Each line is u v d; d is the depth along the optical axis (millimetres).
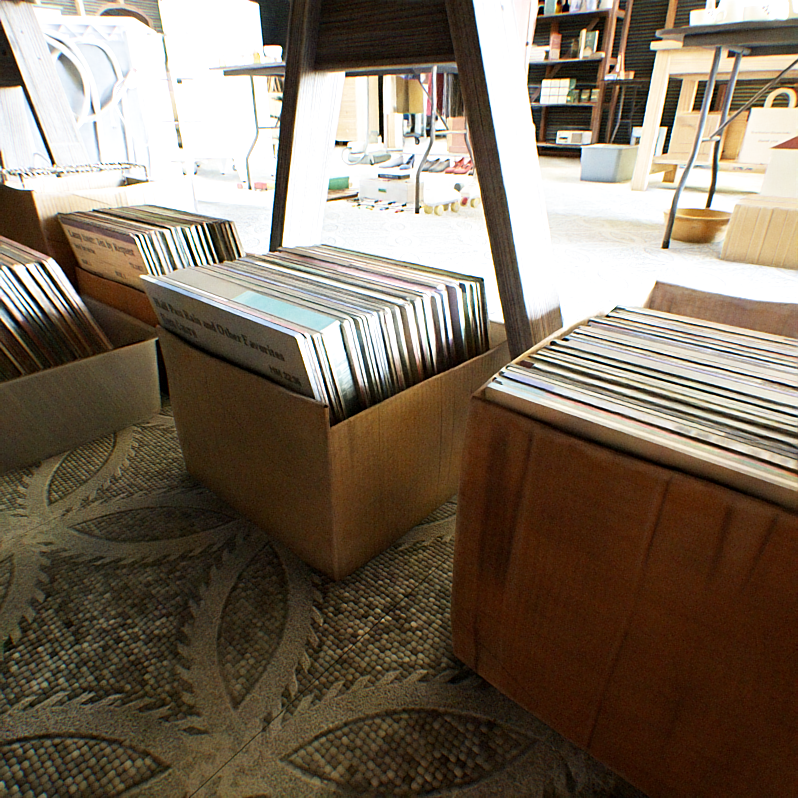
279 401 576
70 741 490
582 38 5475
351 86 7449
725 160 3546
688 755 400
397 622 603
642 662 394
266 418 610
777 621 321
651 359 456
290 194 899
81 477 842
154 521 751
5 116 1658
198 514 764
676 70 3349
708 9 1905
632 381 419
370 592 640
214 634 589
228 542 715
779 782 359
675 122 3488
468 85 626
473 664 543
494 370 757
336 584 651
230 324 586
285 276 703
